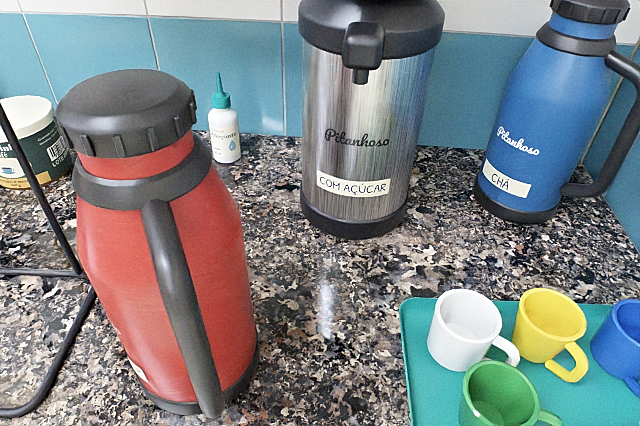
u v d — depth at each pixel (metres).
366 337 0.439
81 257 0.273
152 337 0.297
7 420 0.365
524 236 0.557
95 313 0.453
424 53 0.411
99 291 0.280
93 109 0.219
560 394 0.394
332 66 0.411
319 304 0.469
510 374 0.353
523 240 0.551
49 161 0.603
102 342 0.427
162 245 0.222
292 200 0.602
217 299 0.299
